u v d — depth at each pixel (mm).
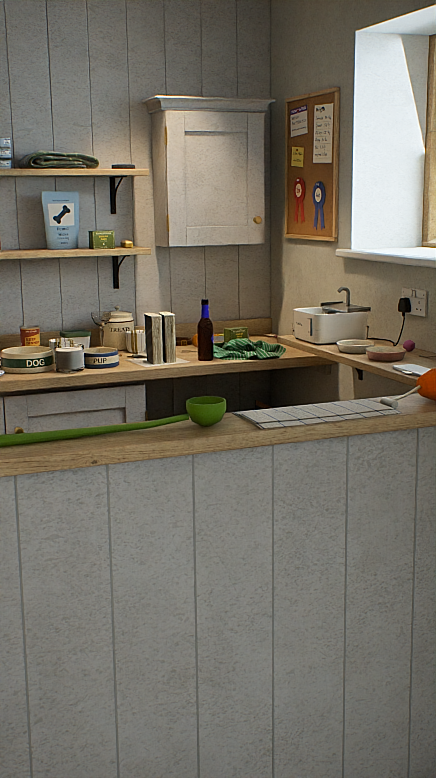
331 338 3180
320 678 1850
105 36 3660
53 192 3613
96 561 1627
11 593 1580
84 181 3733
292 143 3790
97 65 3669
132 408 3371
